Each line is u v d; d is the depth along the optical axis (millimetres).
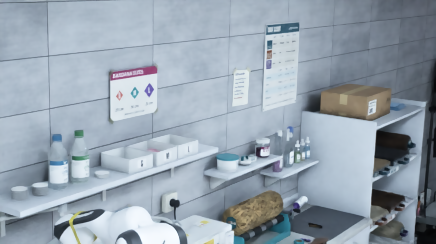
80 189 2608
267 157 3867
